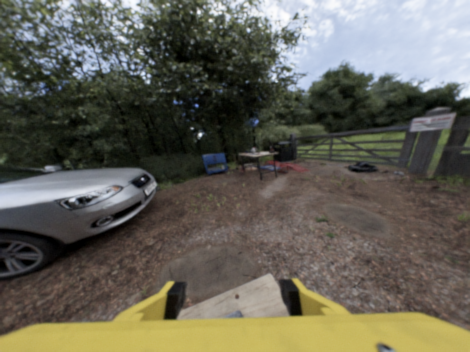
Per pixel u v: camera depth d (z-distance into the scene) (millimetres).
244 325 55
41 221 1091
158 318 79
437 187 1800
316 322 57
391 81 24935
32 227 1068
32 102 3194
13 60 2933
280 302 243
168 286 94
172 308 83
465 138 1922
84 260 1262
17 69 3207
